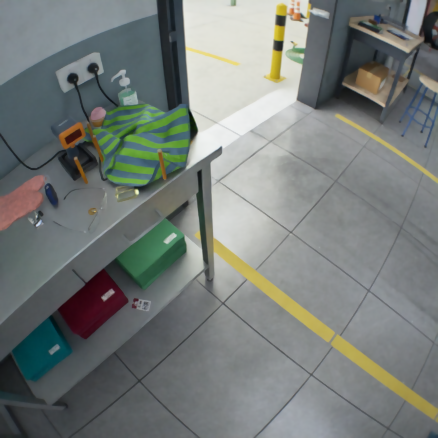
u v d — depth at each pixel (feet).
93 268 2.408
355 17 6.406
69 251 2.023
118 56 2.847
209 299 4.859
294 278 5.069
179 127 2.547
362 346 4.247
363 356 4.136
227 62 10.242
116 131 2.739
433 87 5.935
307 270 5.156
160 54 3.277
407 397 3.543
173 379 4.038
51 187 2.188
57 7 1.853
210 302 4.827
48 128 2.728
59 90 2.549
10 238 2.081
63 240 2.080
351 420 3.477
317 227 5.707
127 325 3.856
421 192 6.340
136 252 4.034
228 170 6.620
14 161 2.580
